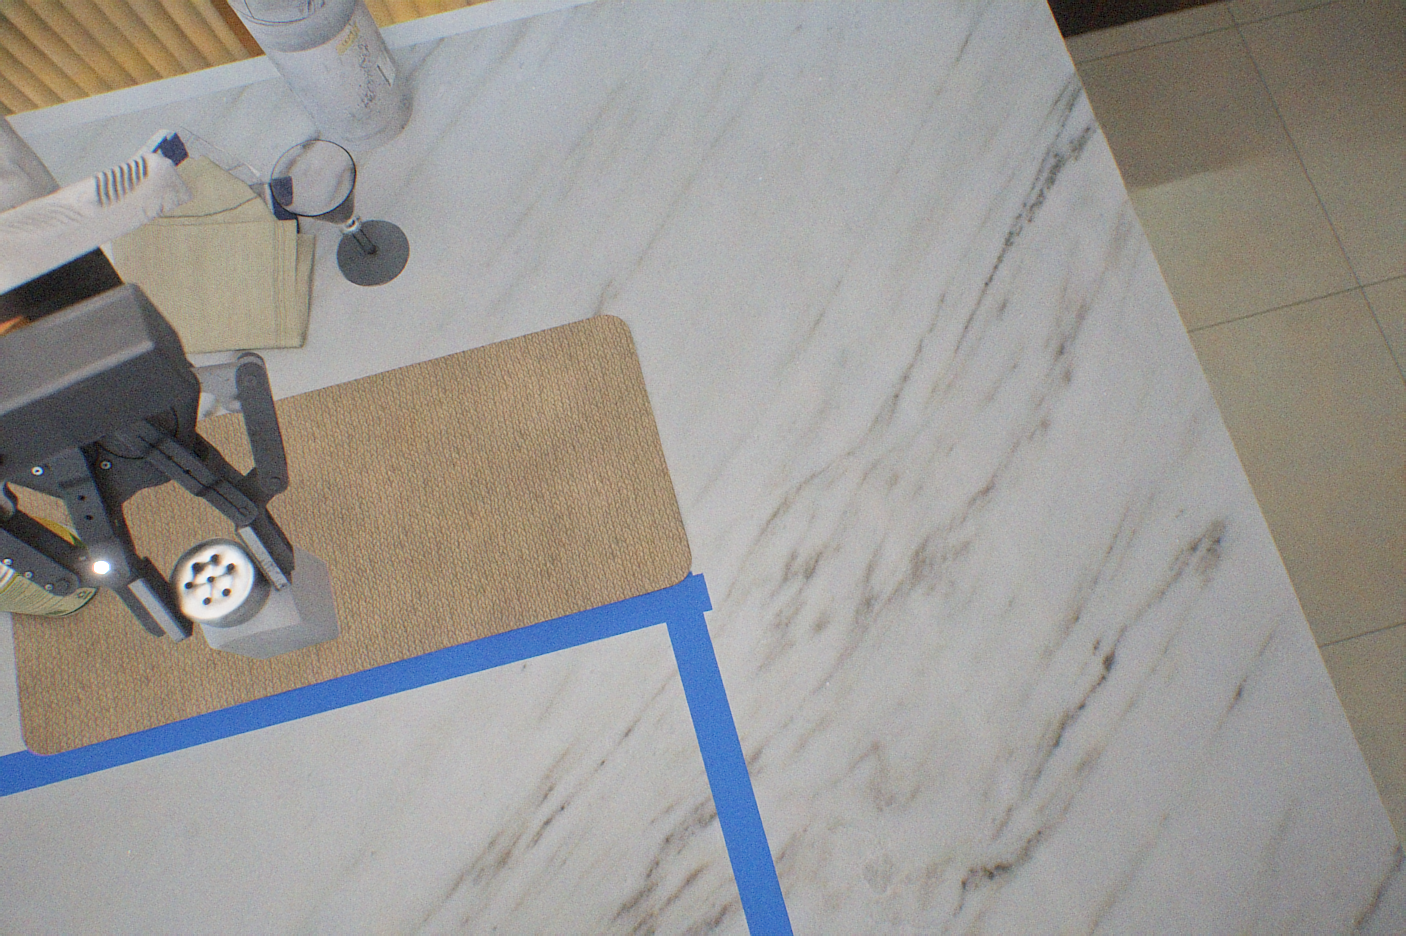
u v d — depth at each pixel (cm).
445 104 89.0
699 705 75.0
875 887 71.5
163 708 75.2
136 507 79.3
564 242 85.2
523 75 89.6
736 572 77.6
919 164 86.6
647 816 73.0
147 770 74.4
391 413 81.0
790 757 74.0
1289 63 189.1
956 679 75.2
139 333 26.8
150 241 81.8
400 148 87.9
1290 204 181.4
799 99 88.5
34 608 72.7
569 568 77.5
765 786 73.5
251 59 90.9
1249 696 74.5
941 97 88.3
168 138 87.7
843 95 88.5
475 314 83.6
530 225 85.7
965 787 73.2
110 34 148.0
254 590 42.9
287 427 80.8
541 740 74.6
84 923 71.7
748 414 80.9
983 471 79.4
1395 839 71.7
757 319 83.1
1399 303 176.0
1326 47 189.9
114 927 71.6
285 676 75.6
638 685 75.5
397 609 76.8
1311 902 70.7
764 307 83.3
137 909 71.9
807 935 70.8
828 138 87.4
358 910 71.7
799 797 73.2
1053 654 75.6
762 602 77.0
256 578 43.0
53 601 73.4
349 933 71.3
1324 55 189.4
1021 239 84.6
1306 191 182.0
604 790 73.6
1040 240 84.5
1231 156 184.1
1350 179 182.5
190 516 79.0
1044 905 71.0
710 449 80.2
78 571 39.9
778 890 71.5
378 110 83.8
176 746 74.8
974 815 72.7
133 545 42.0
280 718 75.3
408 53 90.4
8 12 139.4
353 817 73.3
